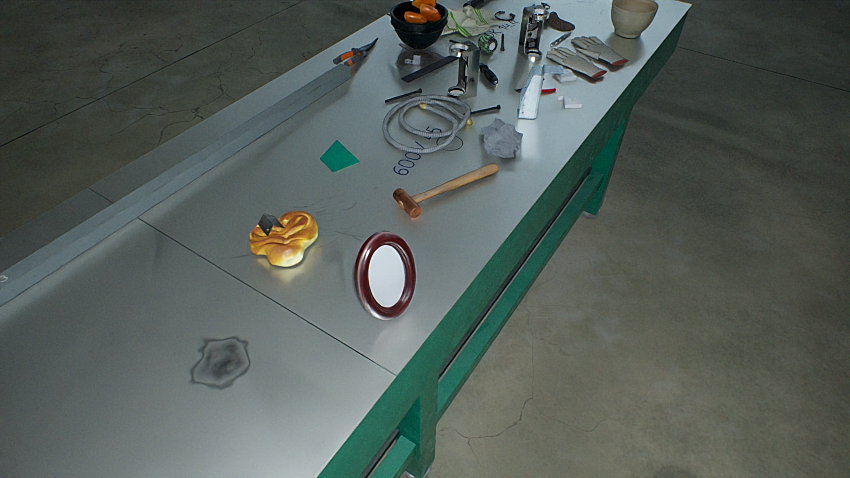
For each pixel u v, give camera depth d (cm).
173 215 131.2
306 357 103.8
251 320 109.7
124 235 126.3
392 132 156.5
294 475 88.2
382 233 101.6
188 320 109.6
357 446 99.6
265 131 155.0
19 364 102.2
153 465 89.2
